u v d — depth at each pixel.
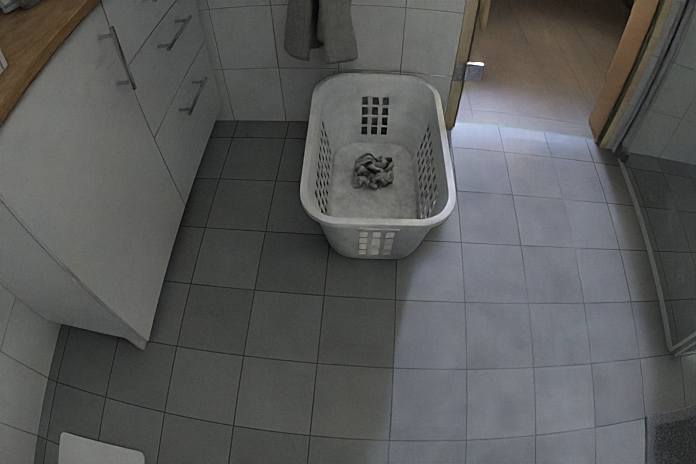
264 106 1.563
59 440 0.951
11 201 0.530
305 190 1.097
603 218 1.360
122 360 1.111
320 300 1.224
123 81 0.816
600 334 1.126
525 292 1.219
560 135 1.584
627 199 1.406
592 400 1.015
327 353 1.137
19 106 0.521
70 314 0.958
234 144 1.562
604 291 1.205
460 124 1.606
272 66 1.405
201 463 0.960
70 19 0.585
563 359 1.094
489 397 1.052
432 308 1.203
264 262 1.292
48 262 0.689
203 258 1.301
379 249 1.221
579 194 1.419
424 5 1.163
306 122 1.616
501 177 1.461
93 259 0.791
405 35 1.263
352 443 0.999
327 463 0.970
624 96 1.308
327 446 0.996
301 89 1.486
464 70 1.341
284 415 1.042
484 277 1.252
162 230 1.129
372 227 1.048
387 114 1.556
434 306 1.206
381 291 1.236
